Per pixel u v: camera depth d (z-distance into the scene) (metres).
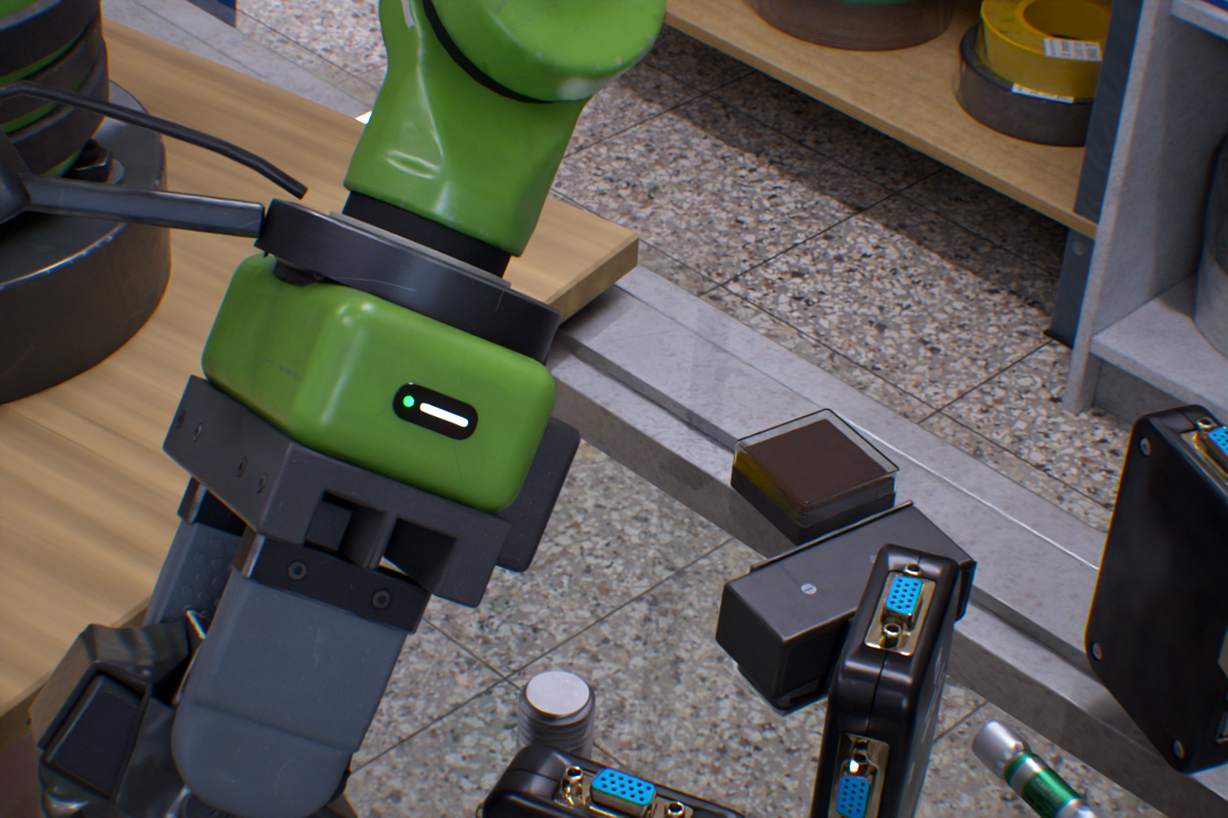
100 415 0.801
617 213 2.764
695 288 2.649
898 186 2.851
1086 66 2.595
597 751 2.066
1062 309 2.591
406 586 0.532
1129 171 2.339
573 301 0.887
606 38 0.539
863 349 2.575
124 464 0.781
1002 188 2.583
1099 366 2.490
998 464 2.426
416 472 0.514
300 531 0.506
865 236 2.757
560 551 2.276
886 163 2.892
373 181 0.539
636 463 0.874
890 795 0.615
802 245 2.733
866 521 0.739
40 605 0.724
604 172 2.835
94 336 0.816
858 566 0.722
